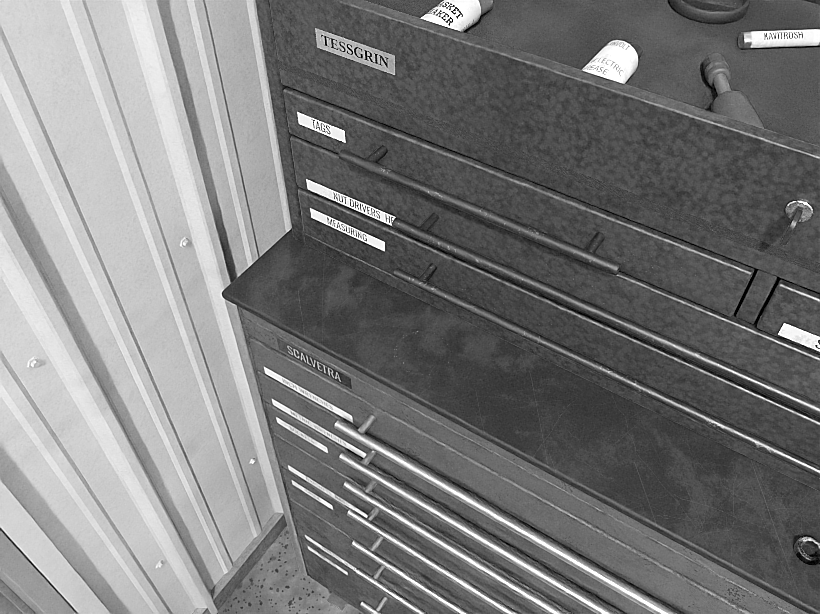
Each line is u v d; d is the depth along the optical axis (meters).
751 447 0.752
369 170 0.744
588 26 0.815
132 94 0.893
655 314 0.705
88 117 0.853
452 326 0.880
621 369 0.780
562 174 0.664
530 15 0.831
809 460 0.678
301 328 0.878
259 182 1.172
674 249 0.645
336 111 0.771
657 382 0.762
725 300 0.649
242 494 1.549
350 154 0.752
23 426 0.961
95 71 0.831
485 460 0.826
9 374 0.903
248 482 1.558
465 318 0.878
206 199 1.053
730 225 0.603
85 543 1.173
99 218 0.928
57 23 0.773
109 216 0.940
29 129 0.791
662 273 0.669
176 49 0.921
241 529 1.620
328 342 0.864
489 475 0.836
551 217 0.700
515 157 0.682
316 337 0.869
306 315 0.891
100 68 0.835
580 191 0.665
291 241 0.974
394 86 0.708
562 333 0.795
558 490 0.781
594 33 0.805
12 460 0.970
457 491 0.835
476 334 0.872
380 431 0.917
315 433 1.034
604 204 0.660
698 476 0.751
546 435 0.783
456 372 0.836
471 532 0.880
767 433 0.723
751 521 0.720
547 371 0.837
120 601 1.328
